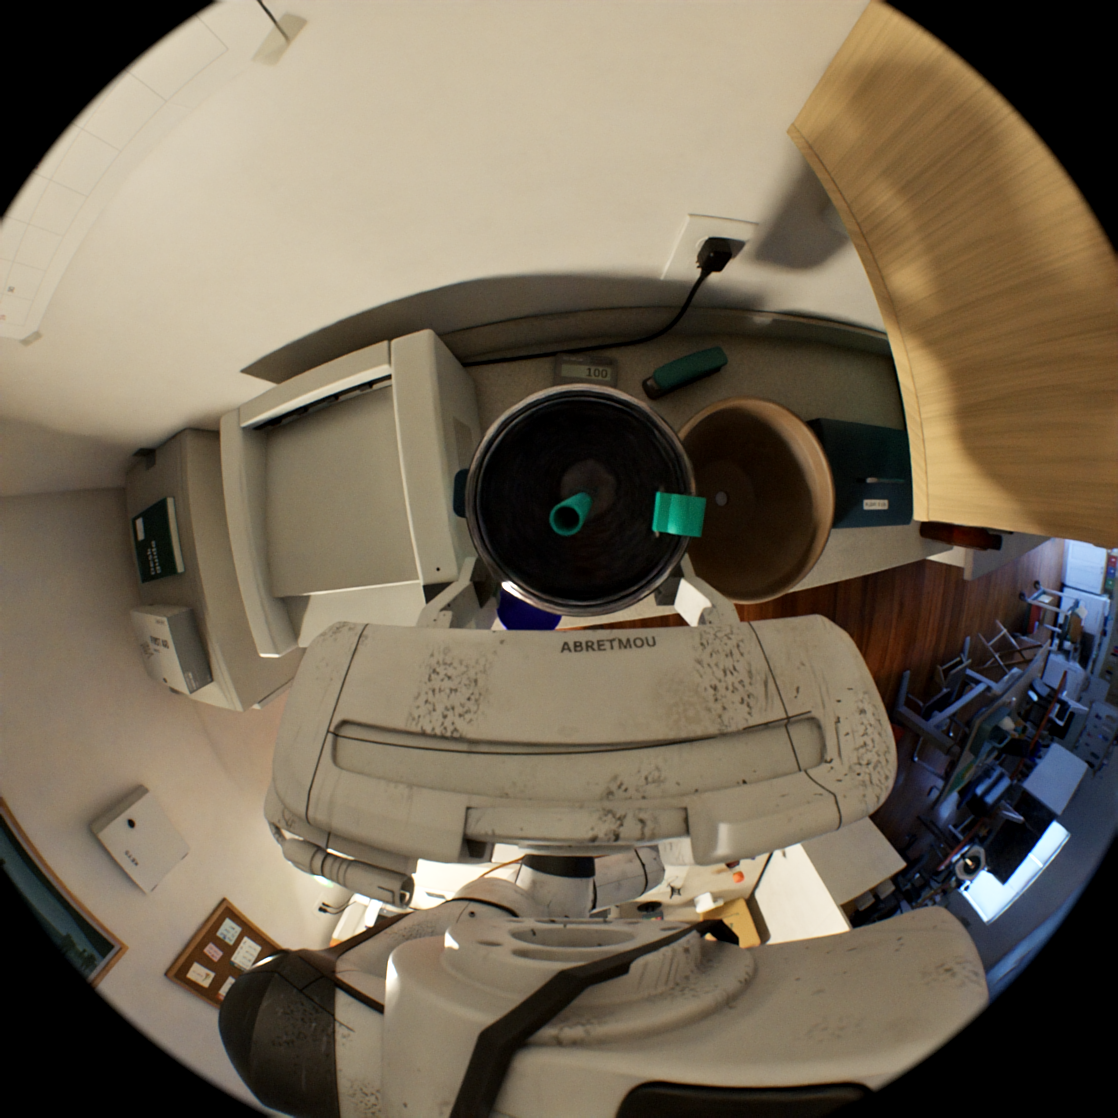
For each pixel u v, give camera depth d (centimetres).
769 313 41.5
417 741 8.5
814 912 49.7
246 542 37.4
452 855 5.9
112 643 45.0
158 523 44.0
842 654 8.7
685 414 52.3
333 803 6.6
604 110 11.4
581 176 18.5
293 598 42.4
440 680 9.7
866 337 41.4
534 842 5.8
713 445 49.3
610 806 6.8
